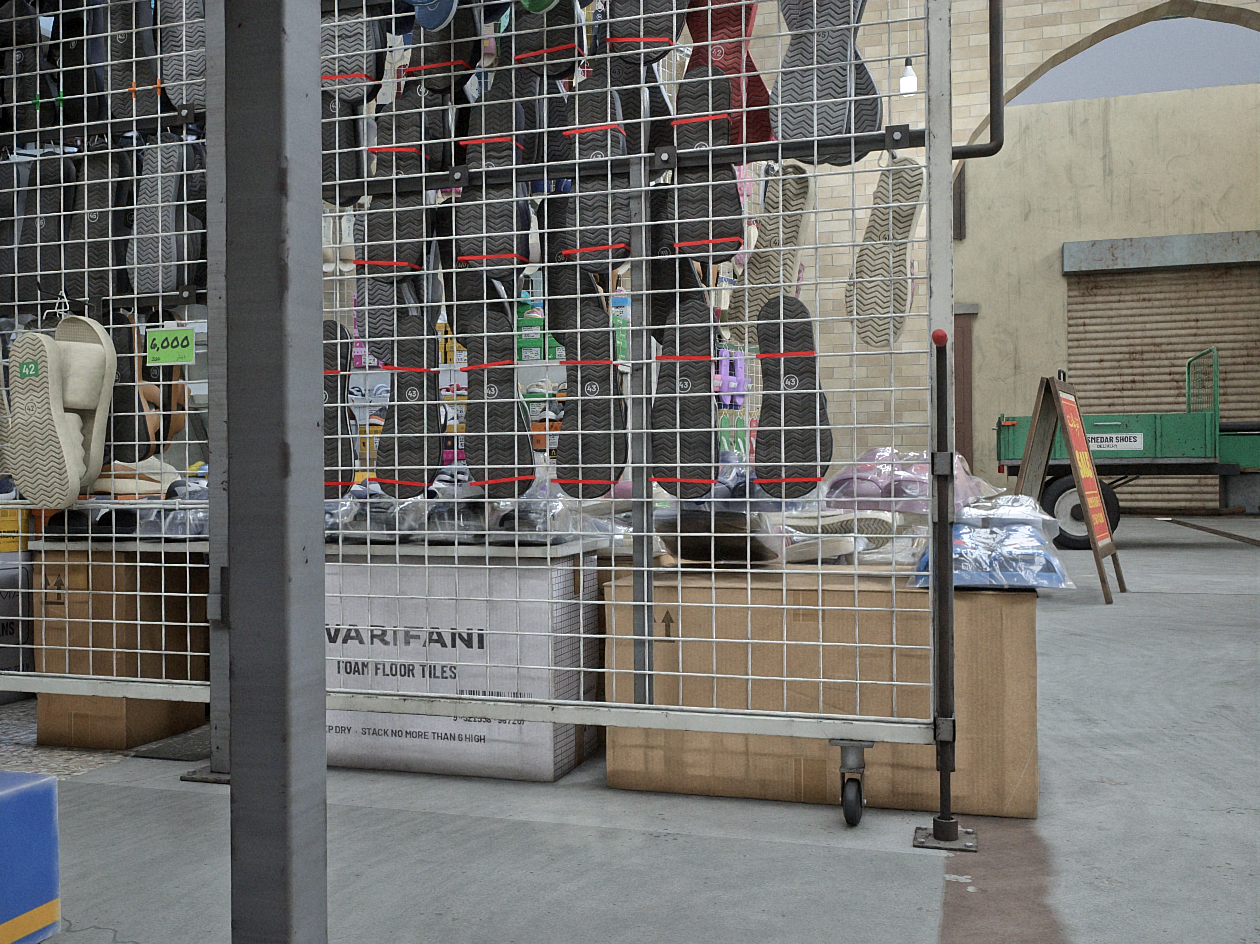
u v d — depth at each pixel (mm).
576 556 1941
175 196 1981
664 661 1786
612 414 1717
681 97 1701
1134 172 11808
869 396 8658
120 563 1970
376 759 1937
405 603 1920
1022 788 1637
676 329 1688
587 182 1743
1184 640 3334
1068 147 11992
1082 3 8222
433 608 1904
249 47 405
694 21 1868
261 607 403
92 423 1936
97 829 1623
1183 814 1652
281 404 401
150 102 2013
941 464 1532
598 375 1739
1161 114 11734
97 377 1919
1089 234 11934
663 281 1821
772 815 1663
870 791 1696
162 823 1648
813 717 1627
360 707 1825
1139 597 4468
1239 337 11518
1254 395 11486
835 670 1711
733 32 1755
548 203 1878
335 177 1996
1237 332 11521
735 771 1753
